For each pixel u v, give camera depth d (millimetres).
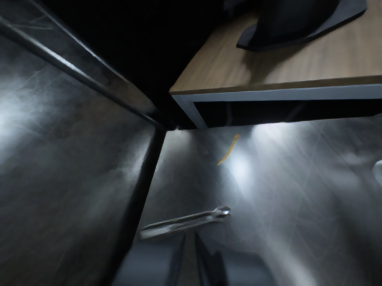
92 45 890
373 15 164
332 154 122
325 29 175
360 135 121
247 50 243
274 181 129
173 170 188
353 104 823
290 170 129
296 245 100
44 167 97
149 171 217
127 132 175
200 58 310
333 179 112
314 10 173
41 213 95
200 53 326
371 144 114
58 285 102
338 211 101
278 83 170
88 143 127
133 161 183
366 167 108
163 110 1743
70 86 115
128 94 182
